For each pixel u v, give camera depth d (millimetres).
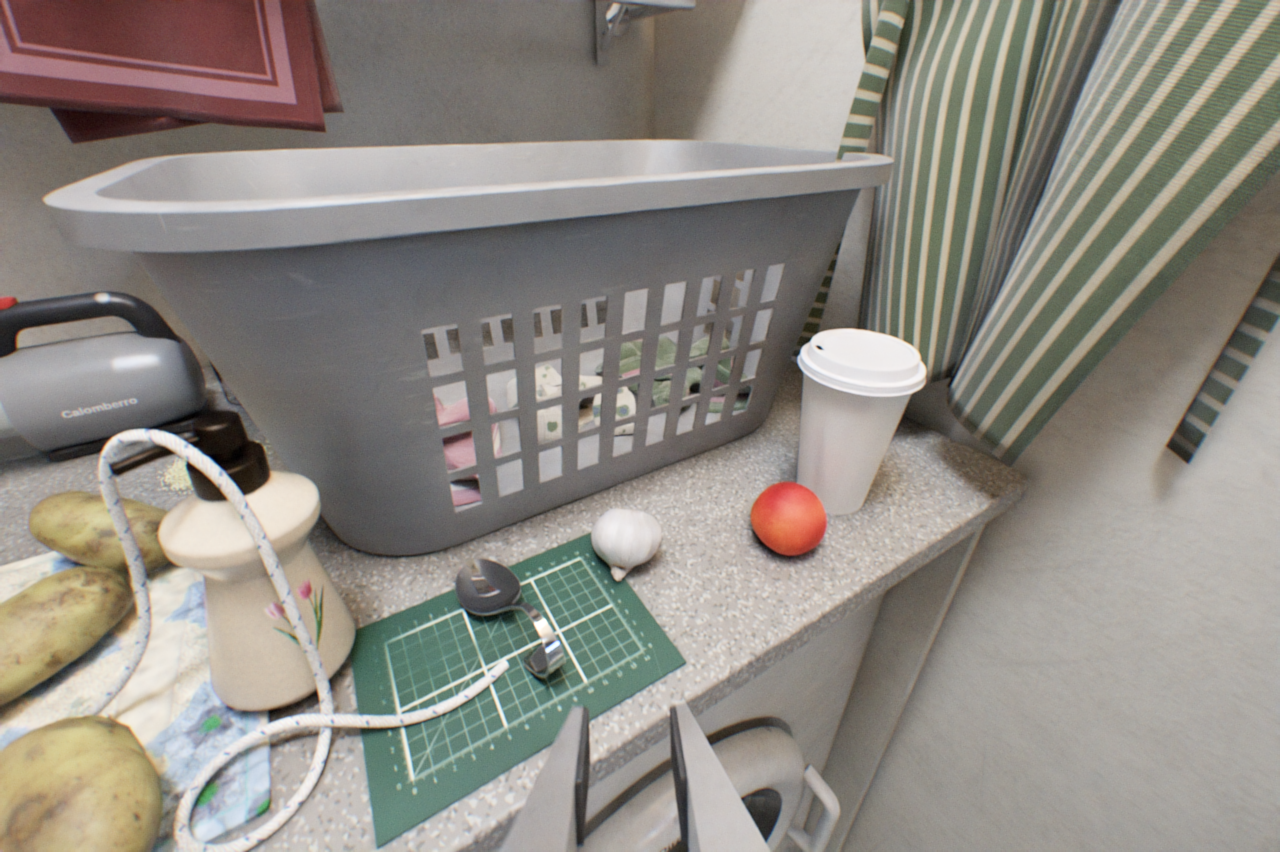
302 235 225
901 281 475
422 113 706
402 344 295
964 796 672
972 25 414
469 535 410
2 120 522
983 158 419
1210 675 426
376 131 687
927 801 730
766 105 669
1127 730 489
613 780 473
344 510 363
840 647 646
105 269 607
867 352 397
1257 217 346
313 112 500
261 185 491
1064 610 511
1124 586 463
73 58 411
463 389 632
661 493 468
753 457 517
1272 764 407
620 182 293
